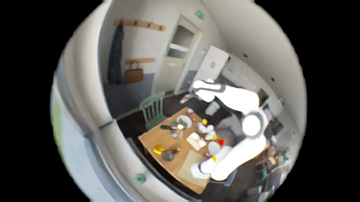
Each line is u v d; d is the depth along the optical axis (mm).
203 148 791
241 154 248
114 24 306
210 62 2143
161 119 1230
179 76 2204
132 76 941
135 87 1253
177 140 772
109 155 338
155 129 774
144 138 664
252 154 202
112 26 314
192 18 845
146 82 1379
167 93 2358
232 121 1533
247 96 260
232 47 2690
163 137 744
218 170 307
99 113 377
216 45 2205
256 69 2863
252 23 365
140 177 300
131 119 1485
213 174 312
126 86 1088
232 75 4758
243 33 945
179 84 2380
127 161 394
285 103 1504
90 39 88
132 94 1297
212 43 1945
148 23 581
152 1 296
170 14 620
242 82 4434
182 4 504
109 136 447
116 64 626
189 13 726
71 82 91
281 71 672
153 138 699
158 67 1325
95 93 289
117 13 206
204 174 491
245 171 1254
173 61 1604
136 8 296
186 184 466
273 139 2120
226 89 353
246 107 270
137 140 1248
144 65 1093
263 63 1496
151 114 1772
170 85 2212
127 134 1239
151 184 340
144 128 1471
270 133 2546
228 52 3847
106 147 376
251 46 1251
